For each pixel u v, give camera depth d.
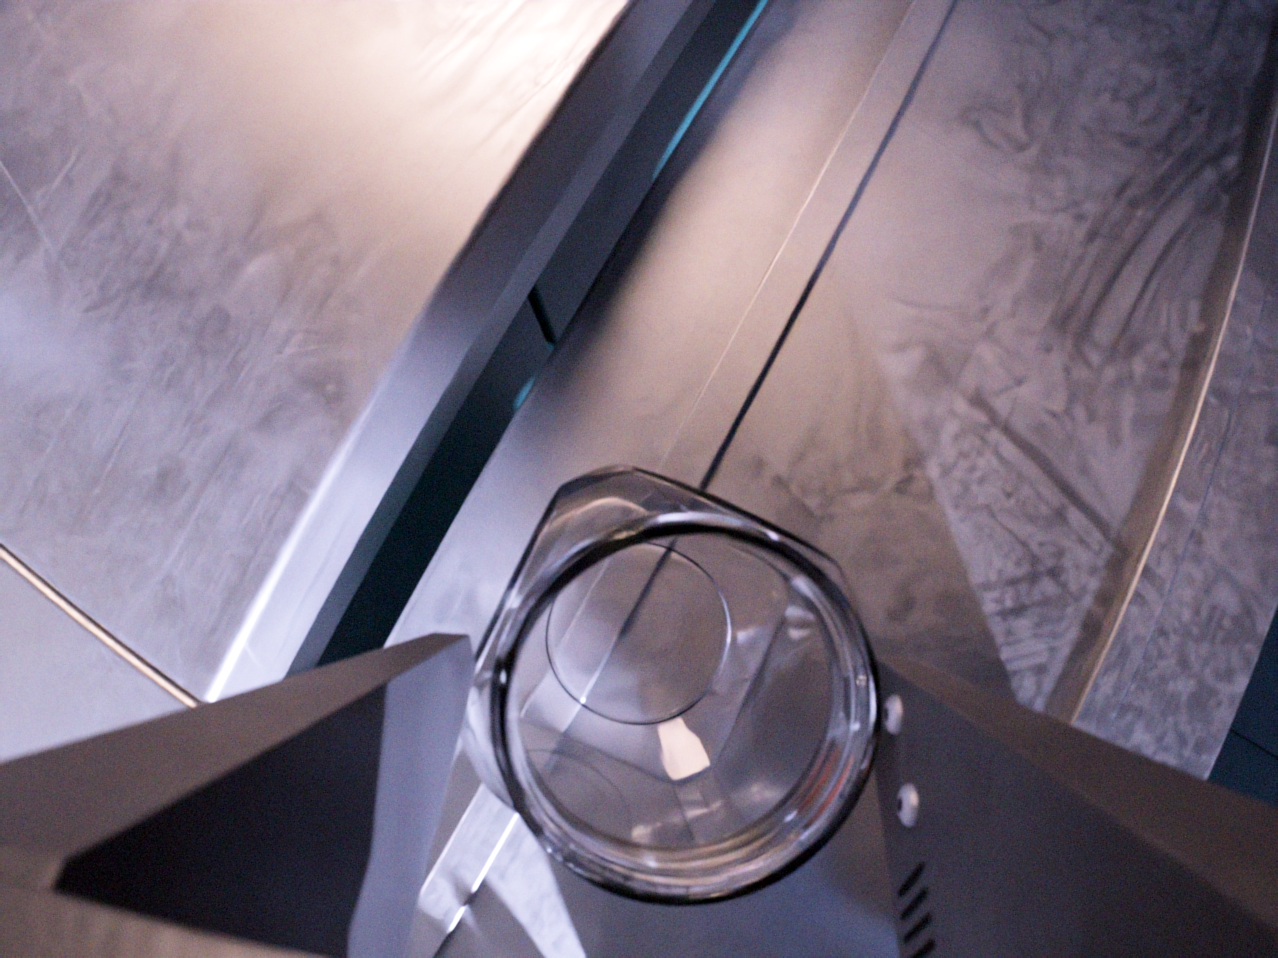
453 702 0.122
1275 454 0.223
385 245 0.182
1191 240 0.234
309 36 0.191
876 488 0.226
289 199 0.184
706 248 0.237
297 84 0.189
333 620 0.252
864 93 0.240
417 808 0.104
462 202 0.183
